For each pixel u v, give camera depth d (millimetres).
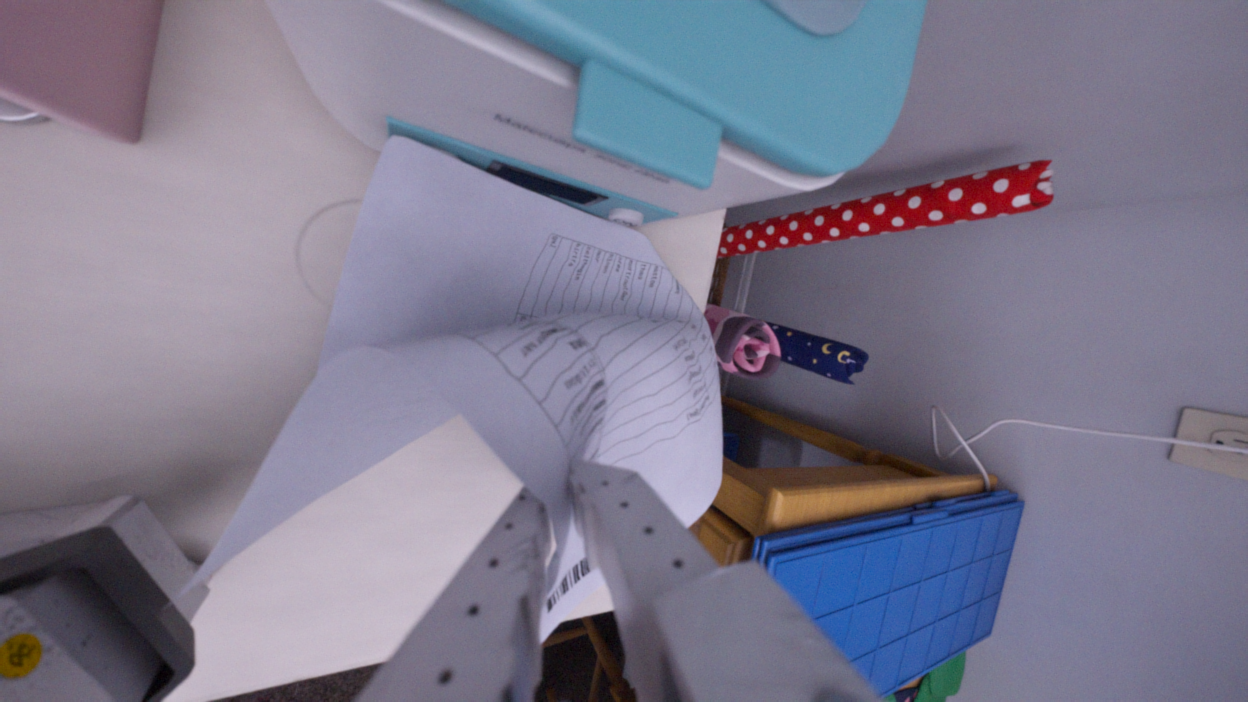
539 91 93
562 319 125
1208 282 473
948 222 490
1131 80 337
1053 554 548
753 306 1082
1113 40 304
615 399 132
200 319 154
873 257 820
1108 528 511
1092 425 535
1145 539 485
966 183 461
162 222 146
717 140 98
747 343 386
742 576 53
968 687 603
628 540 74
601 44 79
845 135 116
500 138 125
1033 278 606
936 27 323
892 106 124
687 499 178
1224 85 324
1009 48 329
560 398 101
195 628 168
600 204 179
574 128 83
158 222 145
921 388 713
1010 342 618
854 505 406
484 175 153
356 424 115
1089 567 519
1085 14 288
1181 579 460
